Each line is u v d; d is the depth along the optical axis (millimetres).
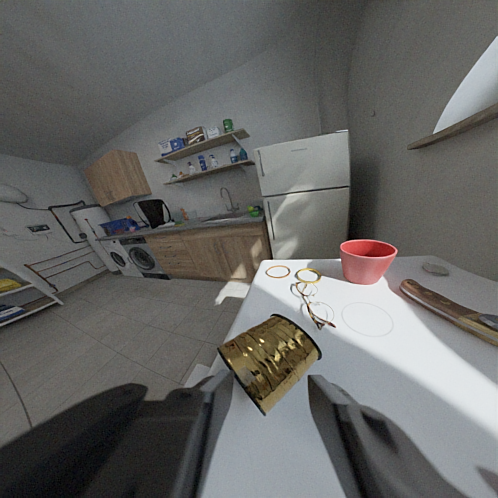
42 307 1427
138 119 1384
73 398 647
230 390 59
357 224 1248
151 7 695
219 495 91
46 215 1733
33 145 1403
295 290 313
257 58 919
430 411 105
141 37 759
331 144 693
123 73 887
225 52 863
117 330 1109
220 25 758
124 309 1408
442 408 106
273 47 873
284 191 897
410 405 107
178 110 1268
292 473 91
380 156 729
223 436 106
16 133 1254
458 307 161
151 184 1846
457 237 372
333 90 911
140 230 1699
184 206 1892
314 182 822
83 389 672
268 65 924
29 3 700
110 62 833
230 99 1120
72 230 2046
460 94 364
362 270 262
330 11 773
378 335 175
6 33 768
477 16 367
